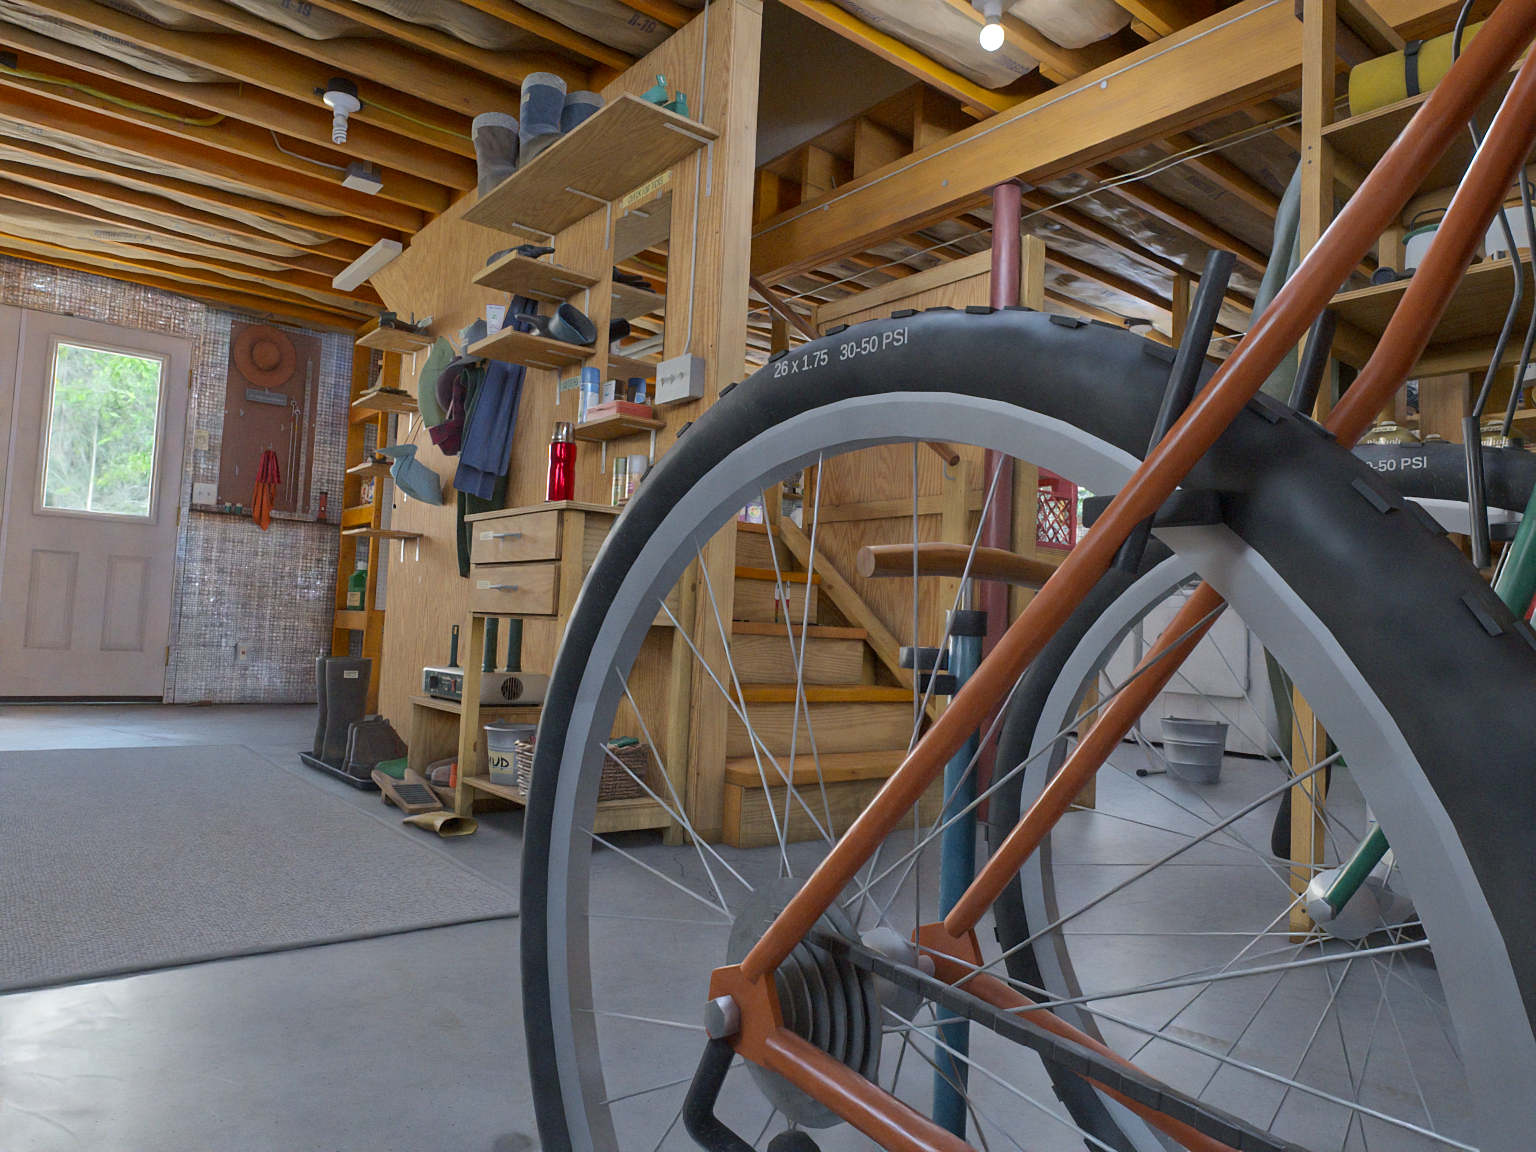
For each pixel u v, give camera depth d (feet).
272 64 11.023
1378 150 6.878
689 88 9.397
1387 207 0.996
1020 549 10.757
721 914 6.524
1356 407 1.217
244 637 19.233
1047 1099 4.082
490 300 12.678
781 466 1.854
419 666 13.636
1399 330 1.173
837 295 16.960
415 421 14.472
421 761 10.607
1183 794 13.067
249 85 11.796
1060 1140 3.747
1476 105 0.977
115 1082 3.850
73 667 17.643
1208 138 11.607
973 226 13.894
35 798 9.139
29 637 17.288
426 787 9.912
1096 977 5.626
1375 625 1.013
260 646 19.406
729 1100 3.942
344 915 6.044
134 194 14.509
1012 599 10.761
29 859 6.994
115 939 5.419
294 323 20.016
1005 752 3.184
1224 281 1.095
